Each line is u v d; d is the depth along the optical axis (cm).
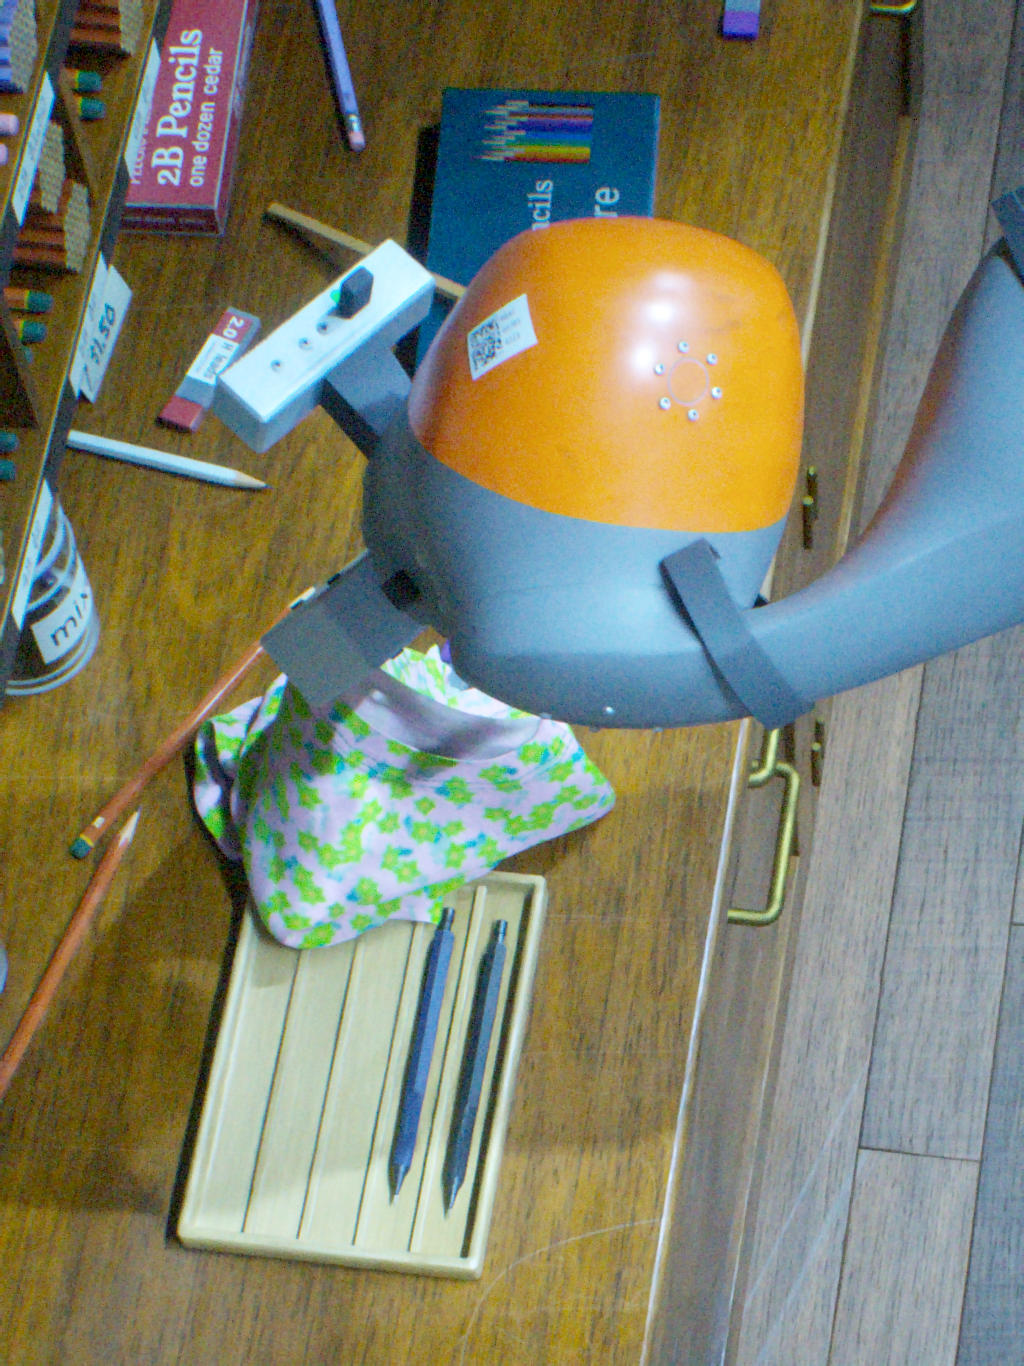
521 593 130.2
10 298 144.9
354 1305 169.0
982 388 126.0
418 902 175.0
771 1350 263.7
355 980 174.3
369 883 171.9
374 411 143.5
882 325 278.9
